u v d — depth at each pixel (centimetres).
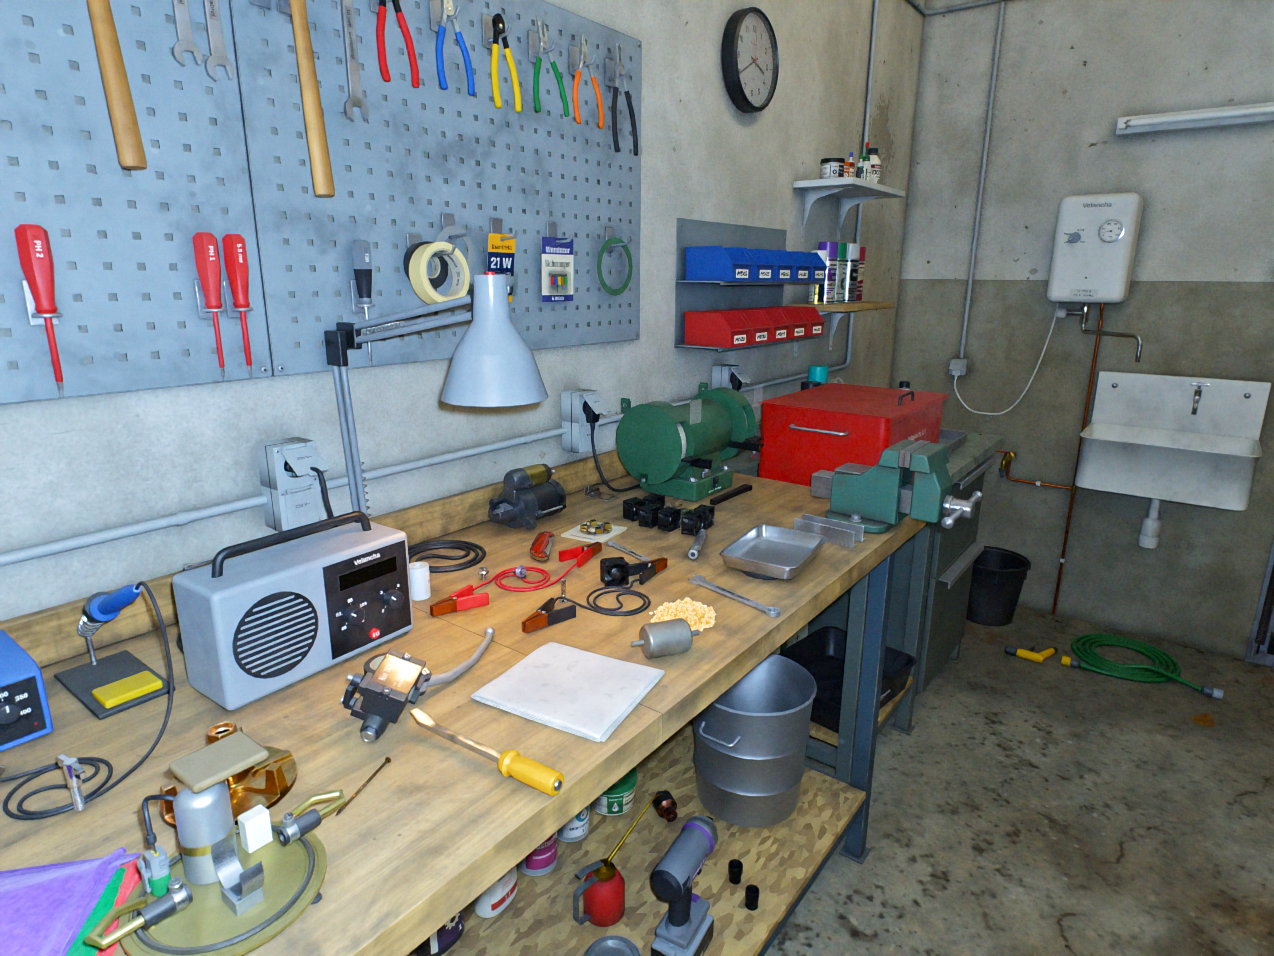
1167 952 158.5
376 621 98.6
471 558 130.1
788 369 254.6
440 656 98.0
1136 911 168.7
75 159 89.3
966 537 249.5
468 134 133.6
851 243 256.3
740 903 145.9
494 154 138.9
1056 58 278.8
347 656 95.8
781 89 221.2
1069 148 281.9
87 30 88.3
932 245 318.0
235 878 57.6
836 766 194.4
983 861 182.9
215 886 58.5
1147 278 275.3
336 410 123.1
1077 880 177.3
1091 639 293.5
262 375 111.1
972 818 197.4
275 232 109.3
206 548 110.0
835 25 242.1
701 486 166.5
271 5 104.0
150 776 74.3
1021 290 301.1
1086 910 168.9
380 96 119.0
